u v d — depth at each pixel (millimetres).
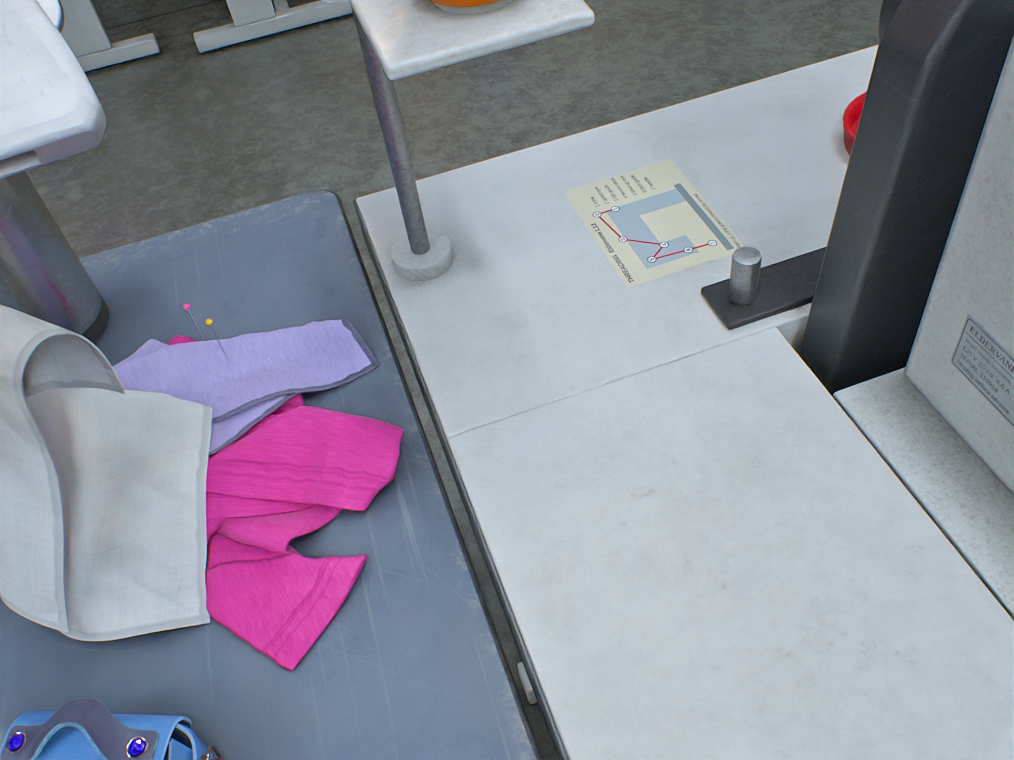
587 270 615
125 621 477
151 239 728
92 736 382
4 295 585
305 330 623
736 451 500
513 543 476
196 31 2657
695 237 625
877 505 468
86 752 395
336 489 518
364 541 511
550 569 463
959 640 415
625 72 2240
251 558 506
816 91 731
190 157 2194
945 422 498
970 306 443
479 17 433
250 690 458
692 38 2316
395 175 579
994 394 446
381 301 1764
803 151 679
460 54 417
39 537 422
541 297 602
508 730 430
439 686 449
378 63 520
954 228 437
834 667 413
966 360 458
